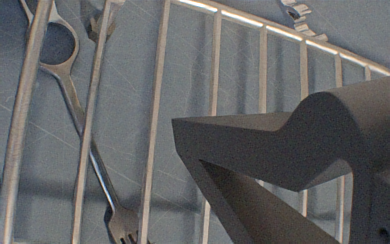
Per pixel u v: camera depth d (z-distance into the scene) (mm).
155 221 159
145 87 168
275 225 82
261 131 67
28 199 139
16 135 114
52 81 151
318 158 53
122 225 149
